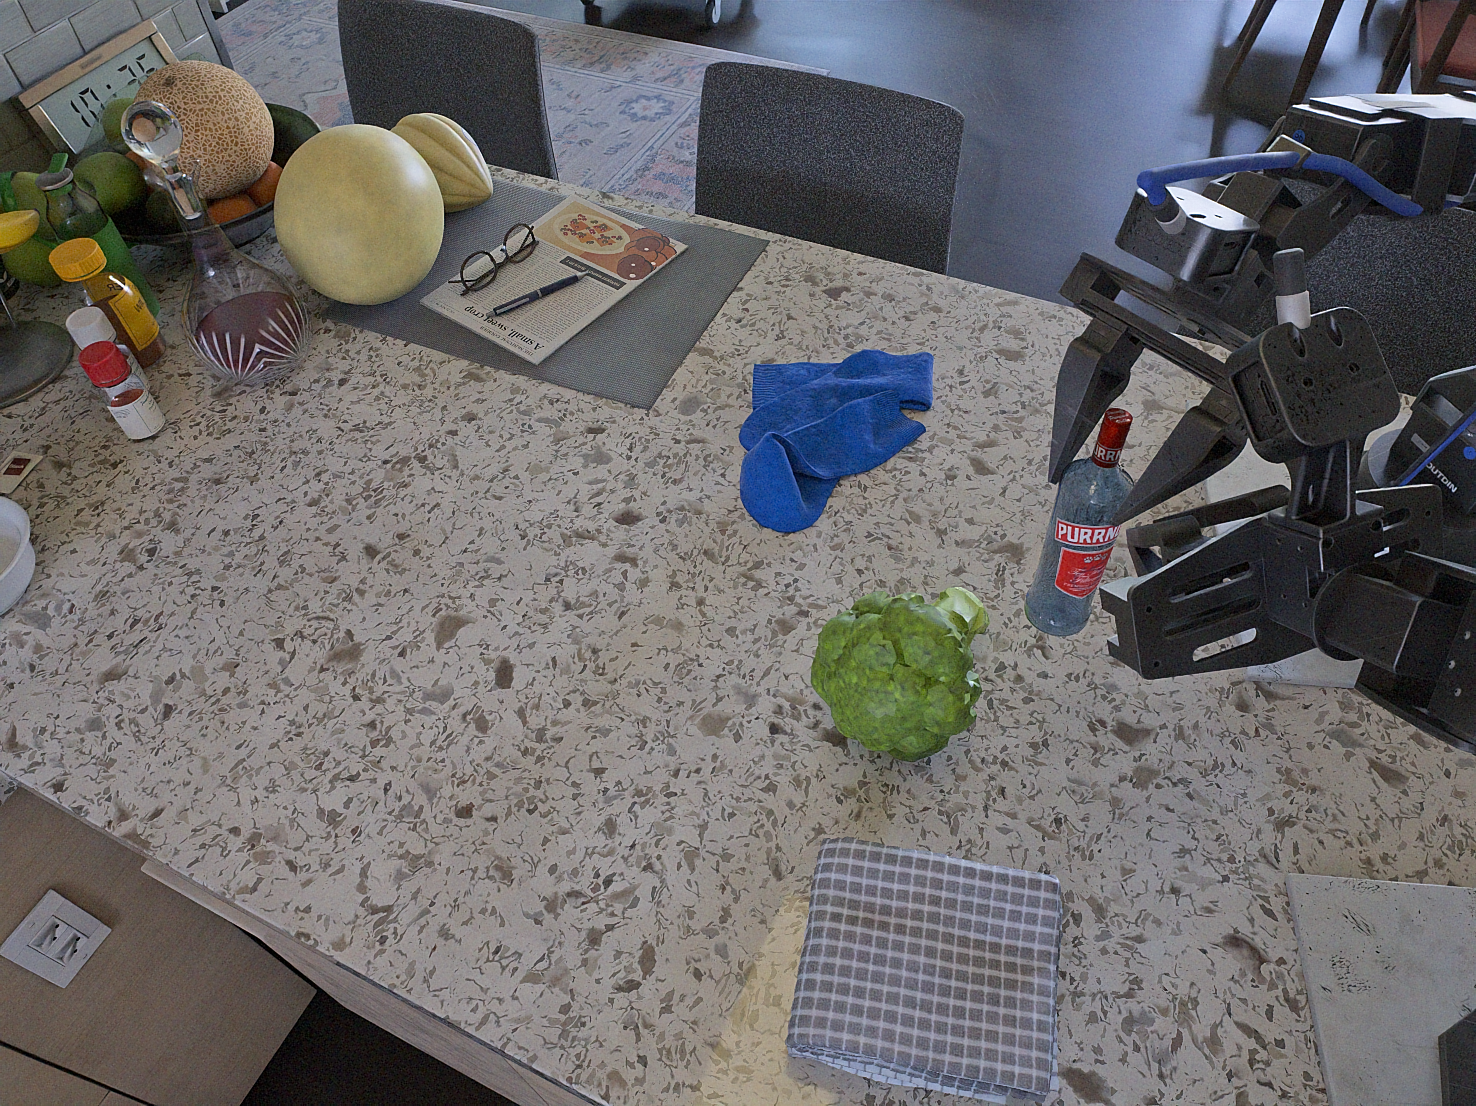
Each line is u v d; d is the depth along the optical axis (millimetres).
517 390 1133
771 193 1498
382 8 1587
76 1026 1078
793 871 785
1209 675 881
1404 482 858
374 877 791
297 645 929
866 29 3615
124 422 1077
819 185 1462
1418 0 2683
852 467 1034
